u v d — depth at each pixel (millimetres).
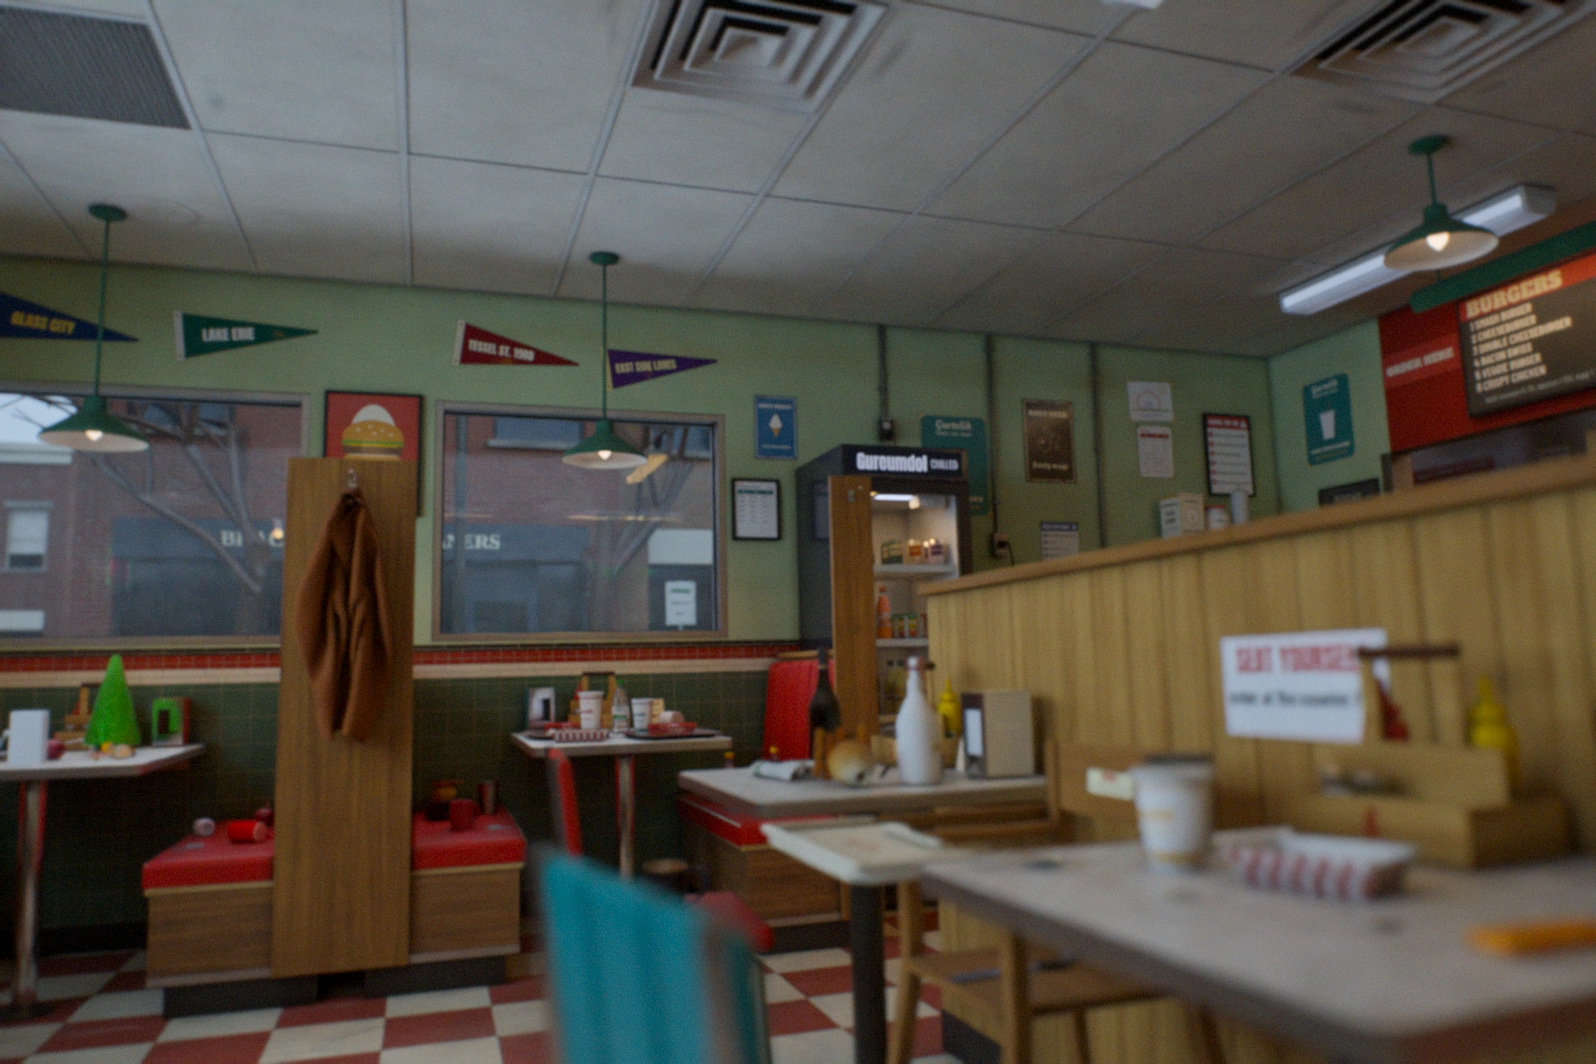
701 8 2892
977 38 2992
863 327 5454
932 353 5560
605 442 4272
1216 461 6026
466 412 4841
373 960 3404
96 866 4114
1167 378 6013
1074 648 2317
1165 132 3549
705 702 4950
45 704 4129
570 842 2093
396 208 3978
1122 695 2154
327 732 3316
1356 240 4510
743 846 3854
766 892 3855
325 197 3869
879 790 2170
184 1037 3068
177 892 3281
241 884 3338
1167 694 2023
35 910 3335
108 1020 3234
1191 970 873
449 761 4569
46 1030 3145
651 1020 788
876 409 5418
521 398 4864
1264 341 5930
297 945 3342
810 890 3907
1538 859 1230
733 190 3909
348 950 3386
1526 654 1356
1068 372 5809
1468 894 1084
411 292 4769
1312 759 1686
